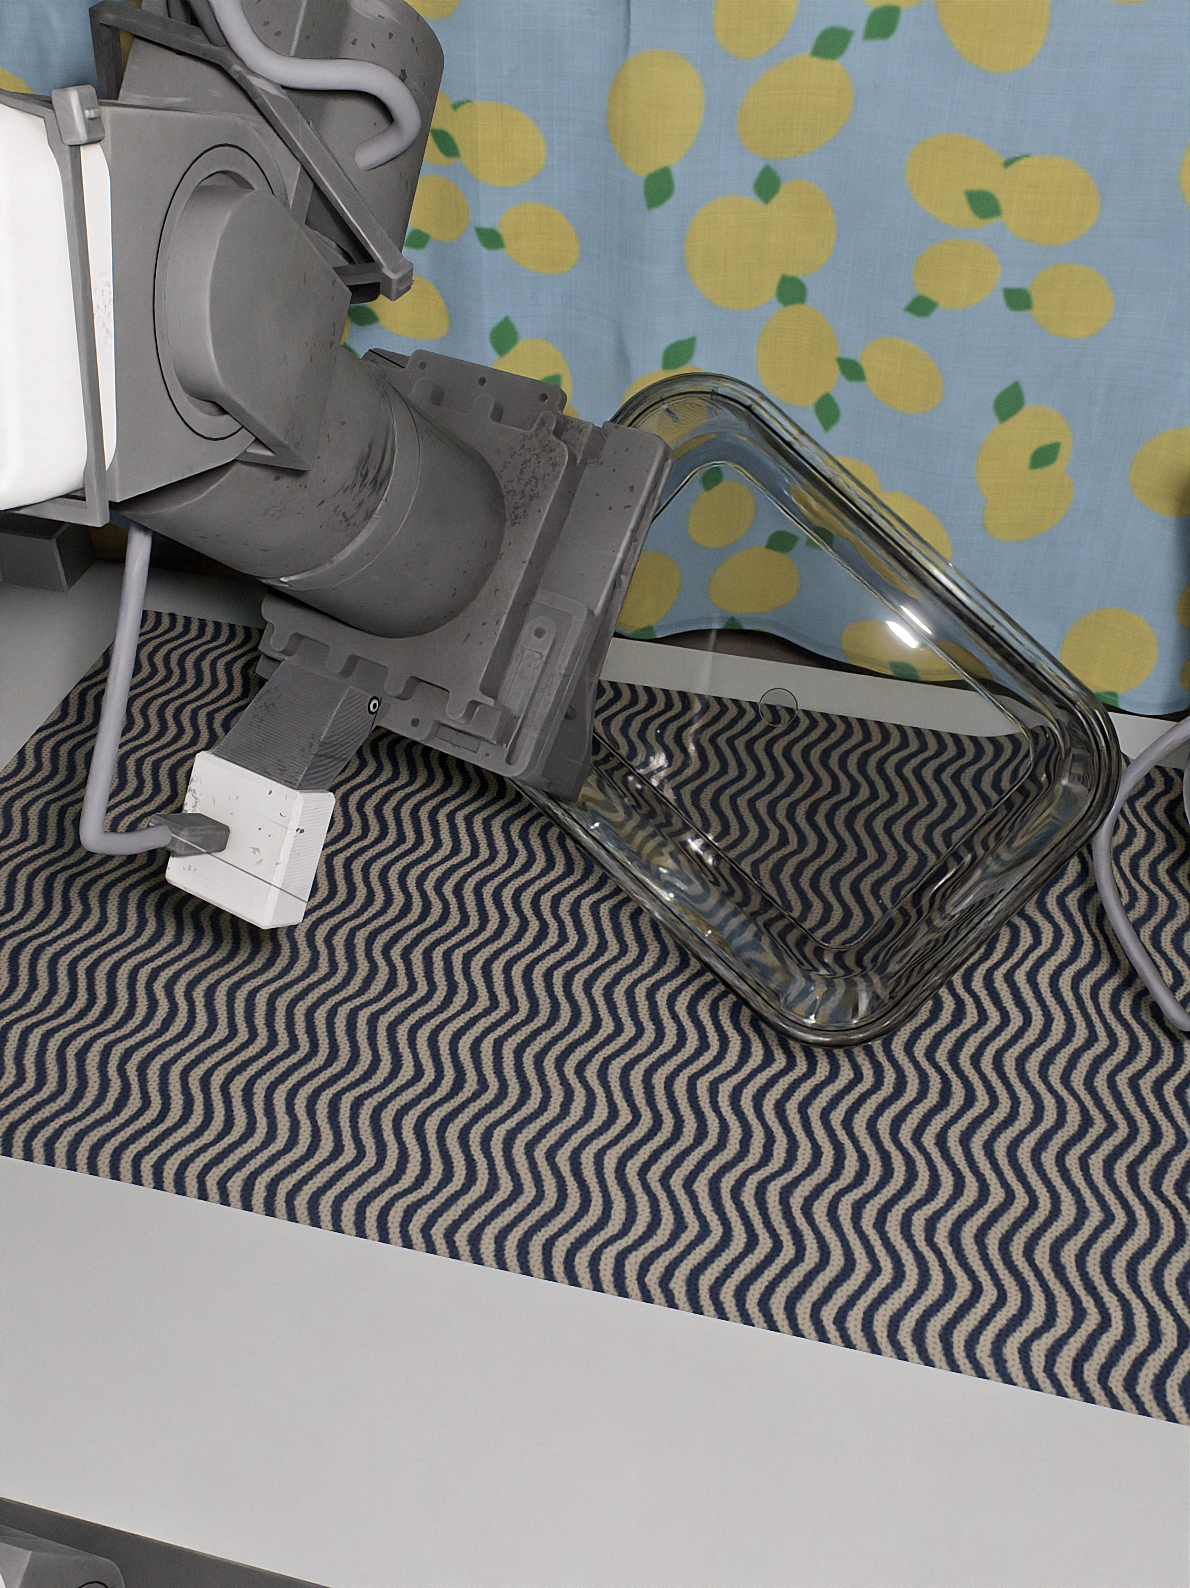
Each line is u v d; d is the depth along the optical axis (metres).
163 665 0.812
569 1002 0.639
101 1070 0.612
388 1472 0.493
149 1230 0.559
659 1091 0.605
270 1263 0.549
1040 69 0.612
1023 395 0.701
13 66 0.717
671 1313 0.535
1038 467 0.725
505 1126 0.592
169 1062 0.615
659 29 0.637
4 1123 0.593
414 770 0.749
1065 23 0.601
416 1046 0.622
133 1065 0.614
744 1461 0.496
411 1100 0.602
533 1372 0.519
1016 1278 0.545
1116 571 0.750
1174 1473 0.494
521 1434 0.503
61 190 0.216
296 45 0.306
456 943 0.664
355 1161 0.580
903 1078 0.610
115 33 0.315
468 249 0.727
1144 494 0.721
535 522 0.403
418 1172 0.577
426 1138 0.588
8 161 0.208
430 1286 0.543
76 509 0.239
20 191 0.210
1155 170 0.634
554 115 0.685
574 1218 0.562
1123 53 0.606
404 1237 0.556
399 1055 0.618
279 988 0.644
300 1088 0.606
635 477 0.420
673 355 0.728
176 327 0.252
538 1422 0.506
